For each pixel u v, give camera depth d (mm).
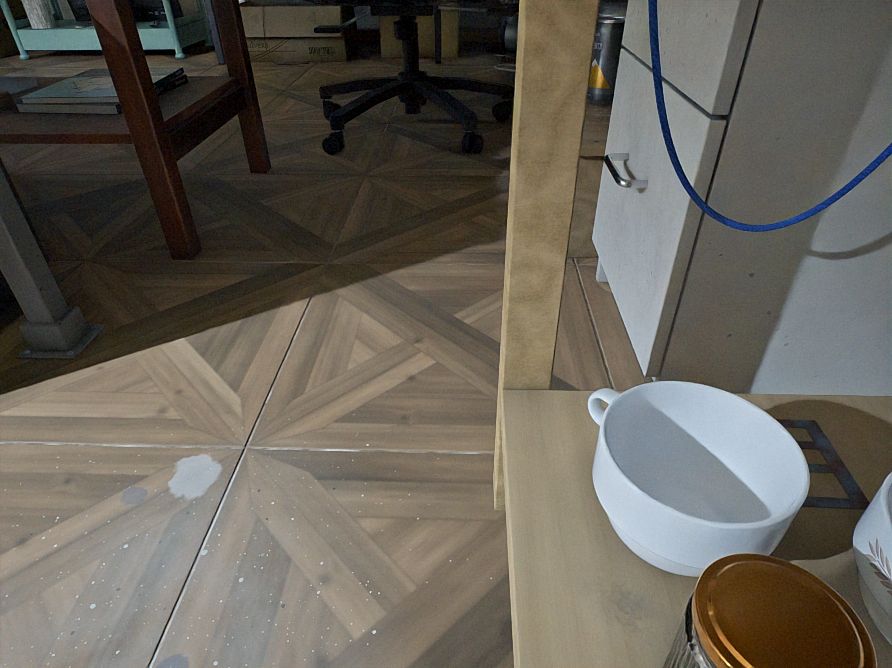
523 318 471
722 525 300
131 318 941
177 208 1041
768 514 349
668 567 345
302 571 566
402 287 1012
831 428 470
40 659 500
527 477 432
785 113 498
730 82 487
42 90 1129
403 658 497
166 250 1141
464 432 720
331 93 1839
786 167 526
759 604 259
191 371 826
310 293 999
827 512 403
